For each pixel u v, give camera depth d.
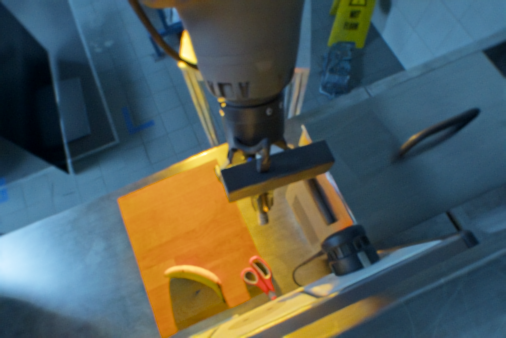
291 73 0.212
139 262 0.583
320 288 0.158
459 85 0.333
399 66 1.757
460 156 0.309
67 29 1.943
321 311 0.120
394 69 1.753
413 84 0.336
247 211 0.605
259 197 0.334
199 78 0.731
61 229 0.610
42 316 0.563
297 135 0.648
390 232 0.290
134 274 0.578
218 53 0.173
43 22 1.968
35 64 1.642
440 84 0.334
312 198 0.372
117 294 0.569
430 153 0.312
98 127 1.725
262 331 0.119
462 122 0.306
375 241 0.288
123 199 0.622
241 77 0.184
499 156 0.308
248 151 0.235
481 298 0.073
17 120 1.325
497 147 0.310
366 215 0.296
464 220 0.579
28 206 1.606
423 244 0.146
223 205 0.609
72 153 1.684
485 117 0.321
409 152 0.313
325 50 1.811
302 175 0.233
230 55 0.172
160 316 0.553
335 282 0.155
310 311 0.120
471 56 0.343
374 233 0.291
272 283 0.563
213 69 0.185
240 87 0.192
